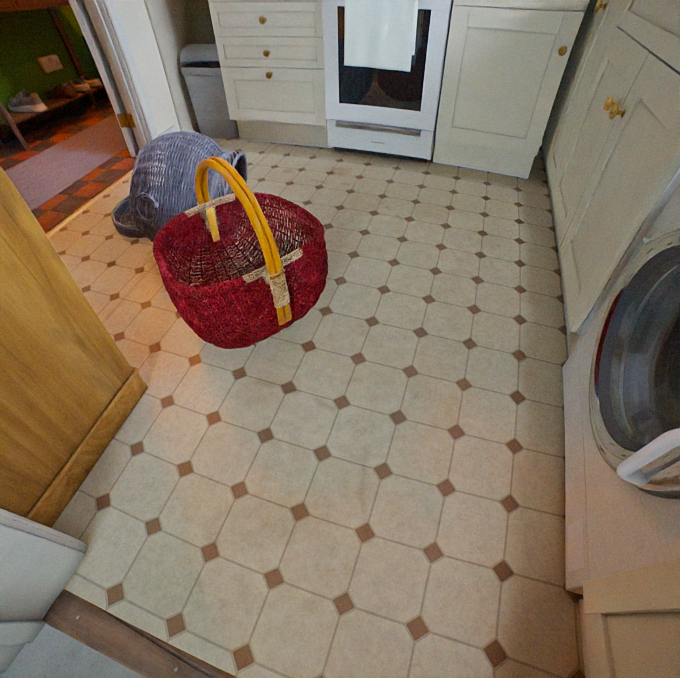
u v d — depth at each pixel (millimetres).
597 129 1057
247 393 1050
